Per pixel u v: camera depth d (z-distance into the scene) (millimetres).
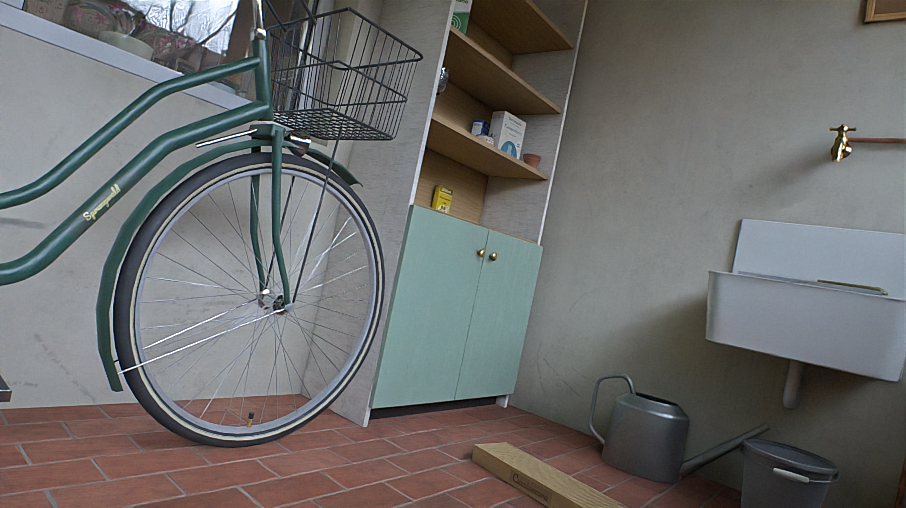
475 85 2091
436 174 2139
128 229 985
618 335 2011
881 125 1586
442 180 2172
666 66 2040
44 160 1160
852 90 1646
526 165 2076
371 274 1491
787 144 1743
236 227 1536
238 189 1524
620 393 1974
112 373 997
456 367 1865
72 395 1268
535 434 1889
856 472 1505
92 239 1257
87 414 1245
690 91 1970
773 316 1404
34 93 1127
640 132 2070
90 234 1252
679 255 1913
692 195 1914
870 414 1506
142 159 989
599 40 2237
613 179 2113
